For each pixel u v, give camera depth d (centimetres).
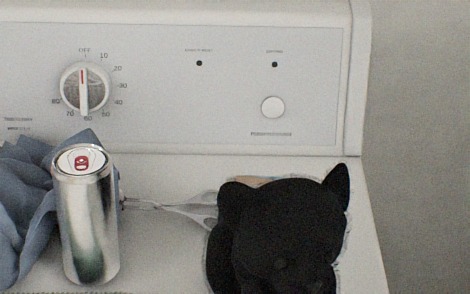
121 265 90.1
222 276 82.9
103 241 83.6
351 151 106.3
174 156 106.1
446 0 120.5
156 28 101.0
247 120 105.3
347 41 102.0
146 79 103.3
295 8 102.1
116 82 103.4
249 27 101.1
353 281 89.0
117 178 92.8
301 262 69.5
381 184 140.0
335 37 101.6
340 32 101.4
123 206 94.6
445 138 134.6
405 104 130.8
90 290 87.0
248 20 100.9
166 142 106.3
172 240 93.5
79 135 97.7
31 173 94.2
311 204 70.5
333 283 77.3
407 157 136.8
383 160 137.1
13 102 104.2
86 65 100.9
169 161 105.2
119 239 93.4
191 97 104.2
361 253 92.5
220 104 104.5
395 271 151.7
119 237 93.7
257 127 105.7
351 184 102.3
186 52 102.1
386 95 129.8
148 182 101.7
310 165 105.2
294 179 71.7
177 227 95.3
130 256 91.3
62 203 80.7
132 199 96.0
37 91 103.7
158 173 103.2
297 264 69.7
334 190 73.2
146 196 99.6
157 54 102.1
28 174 94.1
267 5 102.6
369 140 134.8
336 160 106.2
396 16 122.0
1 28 100.8
